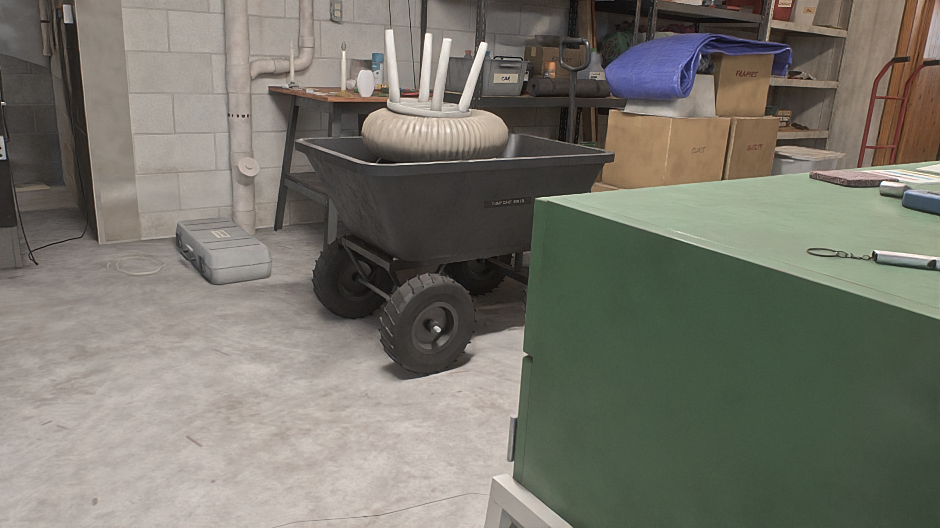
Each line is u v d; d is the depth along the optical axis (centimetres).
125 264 317.0
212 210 373.4
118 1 320.6
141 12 327.6
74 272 302.5
